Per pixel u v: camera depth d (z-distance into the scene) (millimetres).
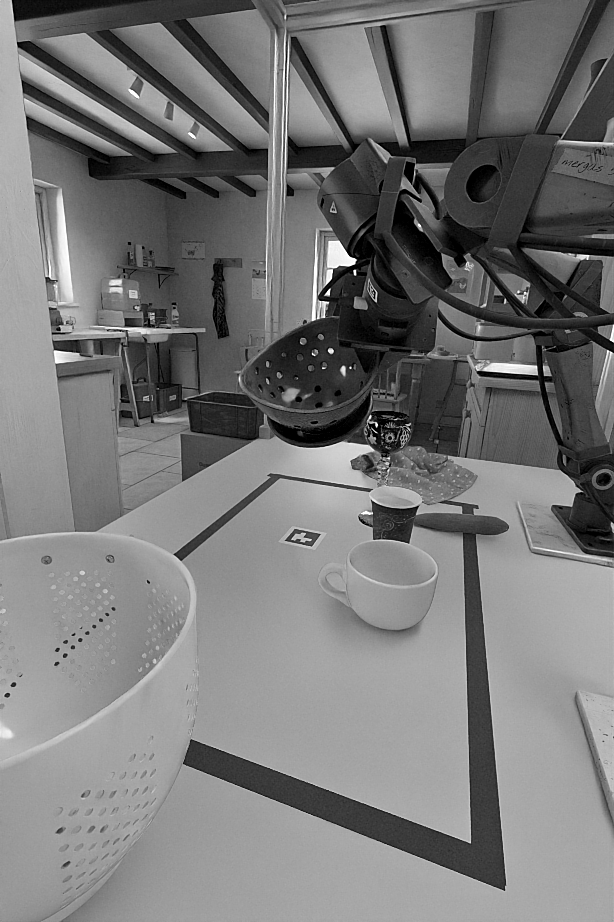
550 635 561
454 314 4591
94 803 219
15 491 846
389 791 367
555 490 1059
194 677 293
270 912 289
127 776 232
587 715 434
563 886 310
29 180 792
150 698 237
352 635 544
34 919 226
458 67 2295
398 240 373
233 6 1688
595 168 285
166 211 5159
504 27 1968
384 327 427
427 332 469
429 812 352
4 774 187
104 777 220
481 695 465
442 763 392
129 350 4865
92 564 389
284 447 1291
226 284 5192
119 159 3921
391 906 295
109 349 4576
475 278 4448
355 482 1046
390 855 323
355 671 489
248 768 379
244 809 348
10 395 811
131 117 2971
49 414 897
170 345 5571
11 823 195
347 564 556
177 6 1703
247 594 612
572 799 367
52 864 212
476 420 1816
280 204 1207
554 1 958
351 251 402
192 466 2763
